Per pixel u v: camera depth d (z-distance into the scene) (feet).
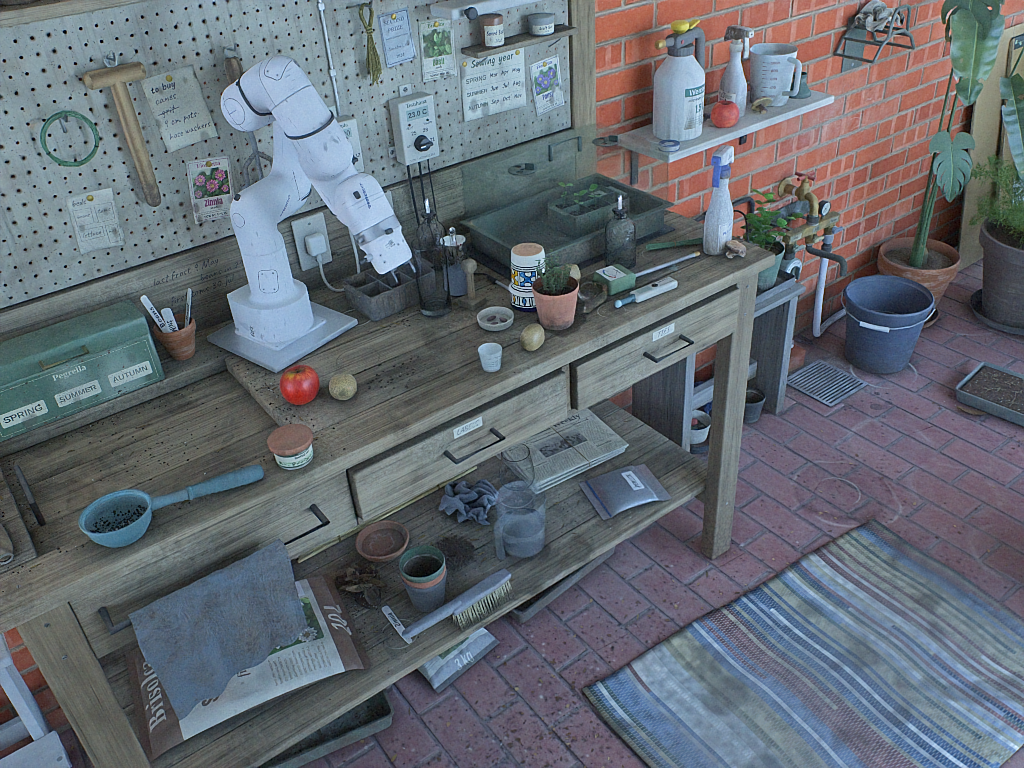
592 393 5.739
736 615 7.260
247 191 5.178
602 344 5.532
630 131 7.604
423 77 6.073
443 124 6.341
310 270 6.158
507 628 7.335
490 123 6.579
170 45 5.041
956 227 11.998
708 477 7.381
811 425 9.281
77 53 4.781
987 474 8.500
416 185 6.381
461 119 6.413
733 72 7.537
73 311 5.313
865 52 9.143
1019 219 9.869
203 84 5.239
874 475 8.588
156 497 4.281
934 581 7.426
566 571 6.783
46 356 4.901
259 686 5.891
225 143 5.466
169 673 4.453
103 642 4.377
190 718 5.750
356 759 6.436
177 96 5.177
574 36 6.655
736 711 6.547
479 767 6.325
